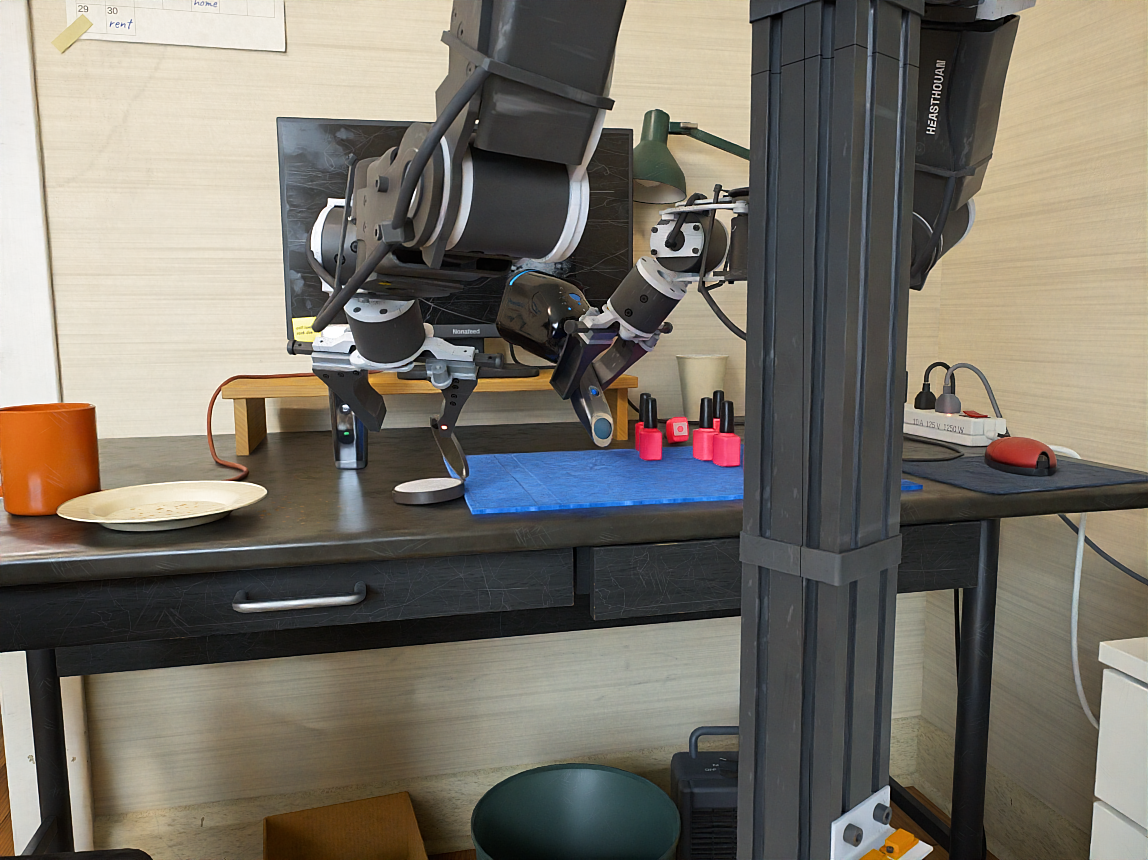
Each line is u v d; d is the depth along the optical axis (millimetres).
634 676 1565
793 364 444
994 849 1470
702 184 1482
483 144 383
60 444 776
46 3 1234
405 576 777
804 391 441
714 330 1519
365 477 960
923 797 1646
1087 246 1278
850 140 409
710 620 1586
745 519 477
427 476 963
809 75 423
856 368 429
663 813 1140
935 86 567
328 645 1337
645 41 1430
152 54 1271
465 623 1381
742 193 748
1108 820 767
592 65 382
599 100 392
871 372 439
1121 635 1244
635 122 1443
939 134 581
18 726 1332
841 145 413
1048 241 1350
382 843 1438
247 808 1426
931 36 554
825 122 427
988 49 544
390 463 1052
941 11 541
